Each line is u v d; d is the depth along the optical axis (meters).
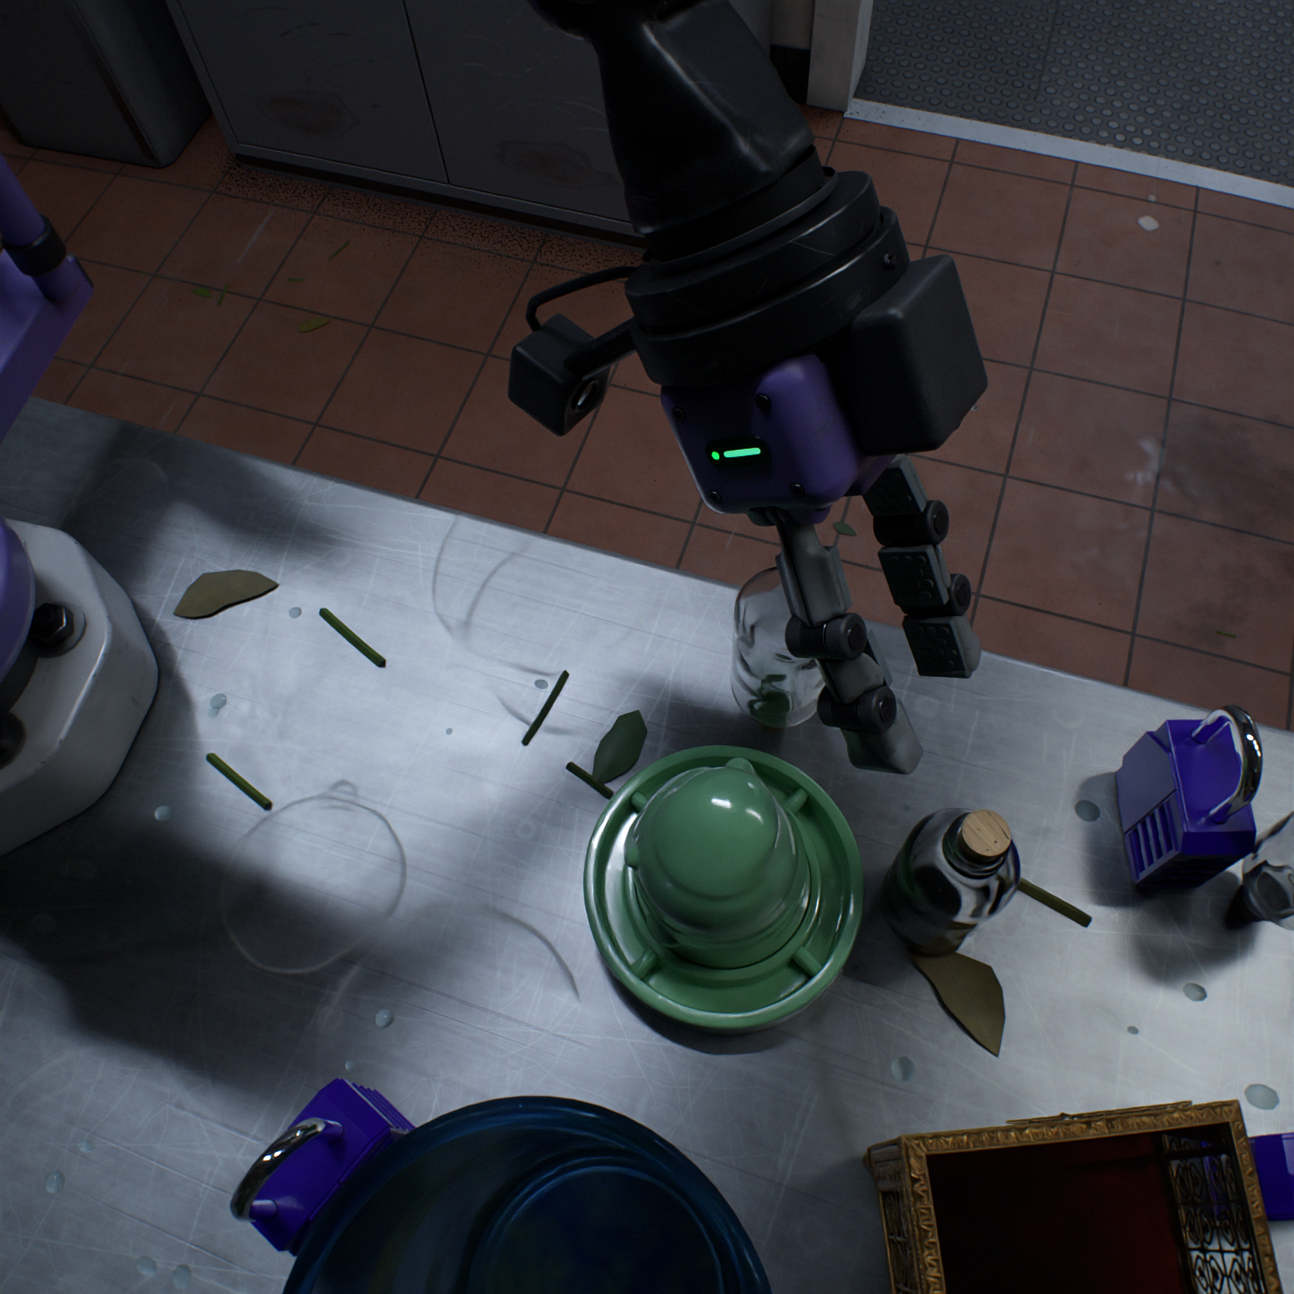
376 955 0.441
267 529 0.537
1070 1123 0.314
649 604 0.507
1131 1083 0.406
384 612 0.512
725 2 0.254
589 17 0.225
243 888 0.456
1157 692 1.393
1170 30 1.975
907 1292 0.355
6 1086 0.424
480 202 1.790
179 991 0.439
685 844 0.353
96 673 0.454
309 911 0.451
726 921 0.361
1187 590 1.456
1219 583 1.458
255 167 1.904
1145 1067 0.408
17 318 0.487
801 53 1.837
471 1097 0.415
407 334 1.727
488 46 1.522
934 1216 0.304
